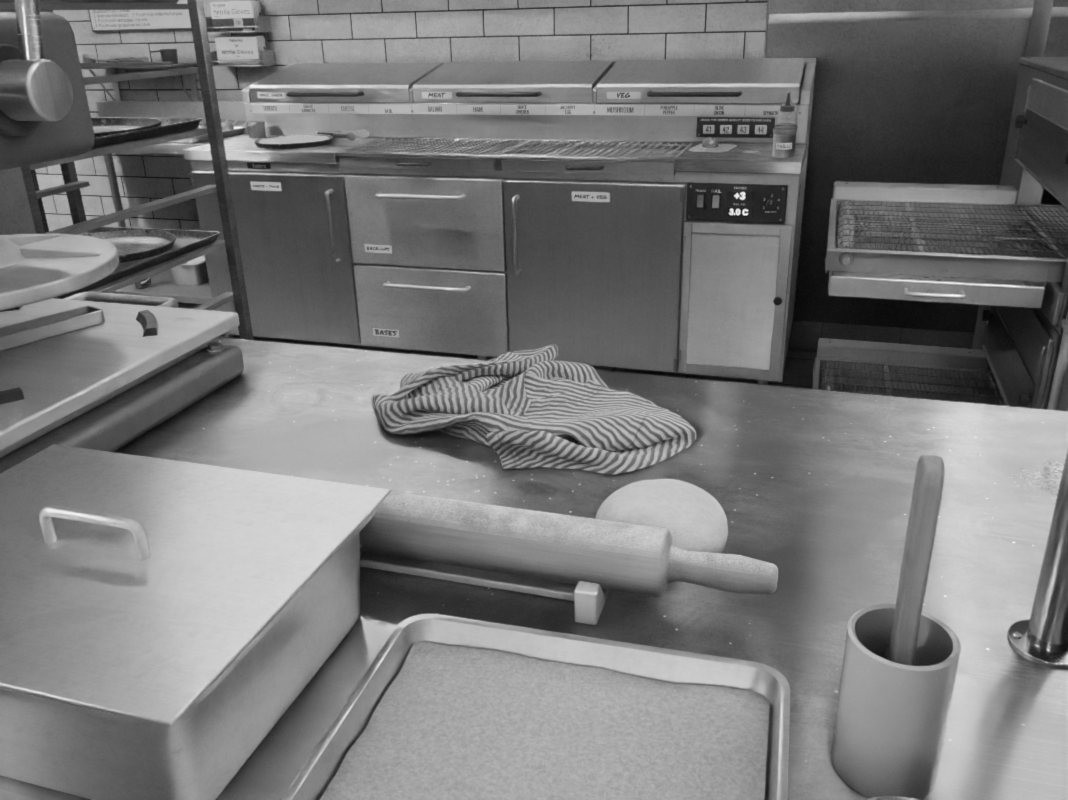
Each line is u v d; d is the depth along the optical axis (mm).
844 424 1045
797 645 686
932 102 3400
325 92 3667
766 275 3023
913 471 936
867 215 2490
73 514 631
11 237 1125
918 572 505
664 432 987
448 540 742
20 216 1585
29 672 520
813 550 805
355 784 554
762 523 849
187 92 4240
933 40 3324
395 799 542
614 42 3656
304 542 642
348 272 3465
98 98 4471
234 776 580
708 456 979
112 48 4343
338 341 3596
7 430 889
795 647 684
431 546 748
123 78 1885
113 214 1917
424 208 3273
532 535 725
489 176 3179
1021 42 3246
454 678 640
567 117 3415
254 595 584
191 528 663
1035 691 634
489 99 3479
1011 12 3219
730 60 3479
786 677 653
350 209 3363
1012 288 2056
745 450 990
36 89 912
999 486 903
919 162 3489
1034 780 562
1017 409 1072
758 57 3520
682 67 3448
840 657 672
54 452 787
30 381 1006
